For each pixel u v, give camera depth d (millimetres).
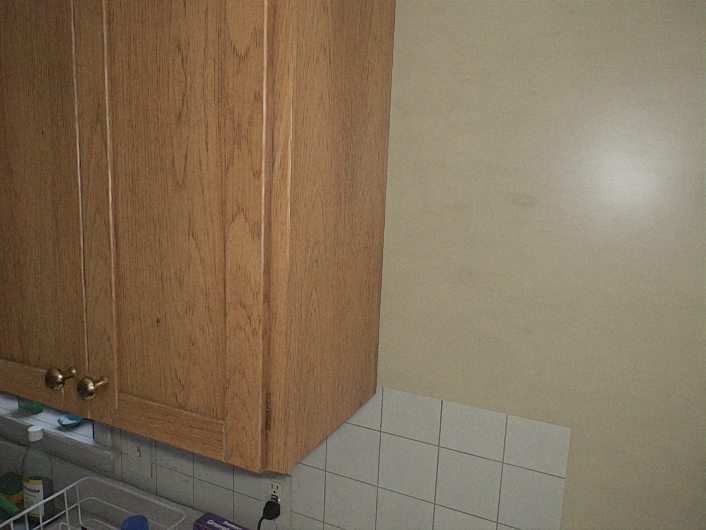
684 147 736
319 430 786
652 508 814
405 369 955
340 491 1047
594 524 853
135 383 784
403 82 889
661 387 787
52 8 745
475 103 845
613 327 804
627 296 790
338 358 817
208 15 648
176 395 753
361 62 780
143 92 706
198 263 705
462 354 908
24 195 832
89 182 760
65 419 1409
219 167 671
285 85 630
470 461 926
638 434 809
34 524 1281
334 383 814
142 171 725
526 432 879
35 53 781
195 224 699
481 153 851
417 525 986
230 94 641
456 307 901
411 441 969
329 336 782
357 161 803
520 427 882
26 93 800
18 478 1404
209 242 693
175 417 750
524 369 867
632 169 766
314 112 677
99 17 712
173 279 727
